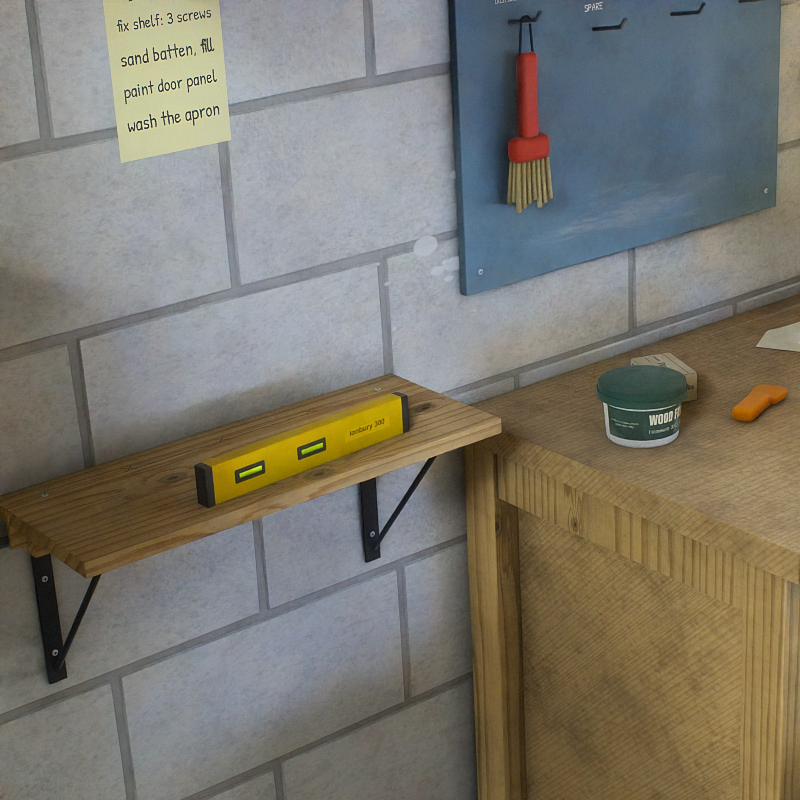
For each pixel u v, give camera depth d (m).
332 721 2.468
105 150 2.022
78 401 2.090
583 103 2.434
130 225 2.068
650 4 2.463
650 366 2.338
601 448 2.292
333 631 2.426
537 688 2.544
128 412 2.132
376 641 2.480
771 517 2.073
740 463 2.224
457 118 2.311
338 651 2.441
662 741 2.345
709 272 2.707
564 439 2.326
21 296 2.005
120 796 2.275
